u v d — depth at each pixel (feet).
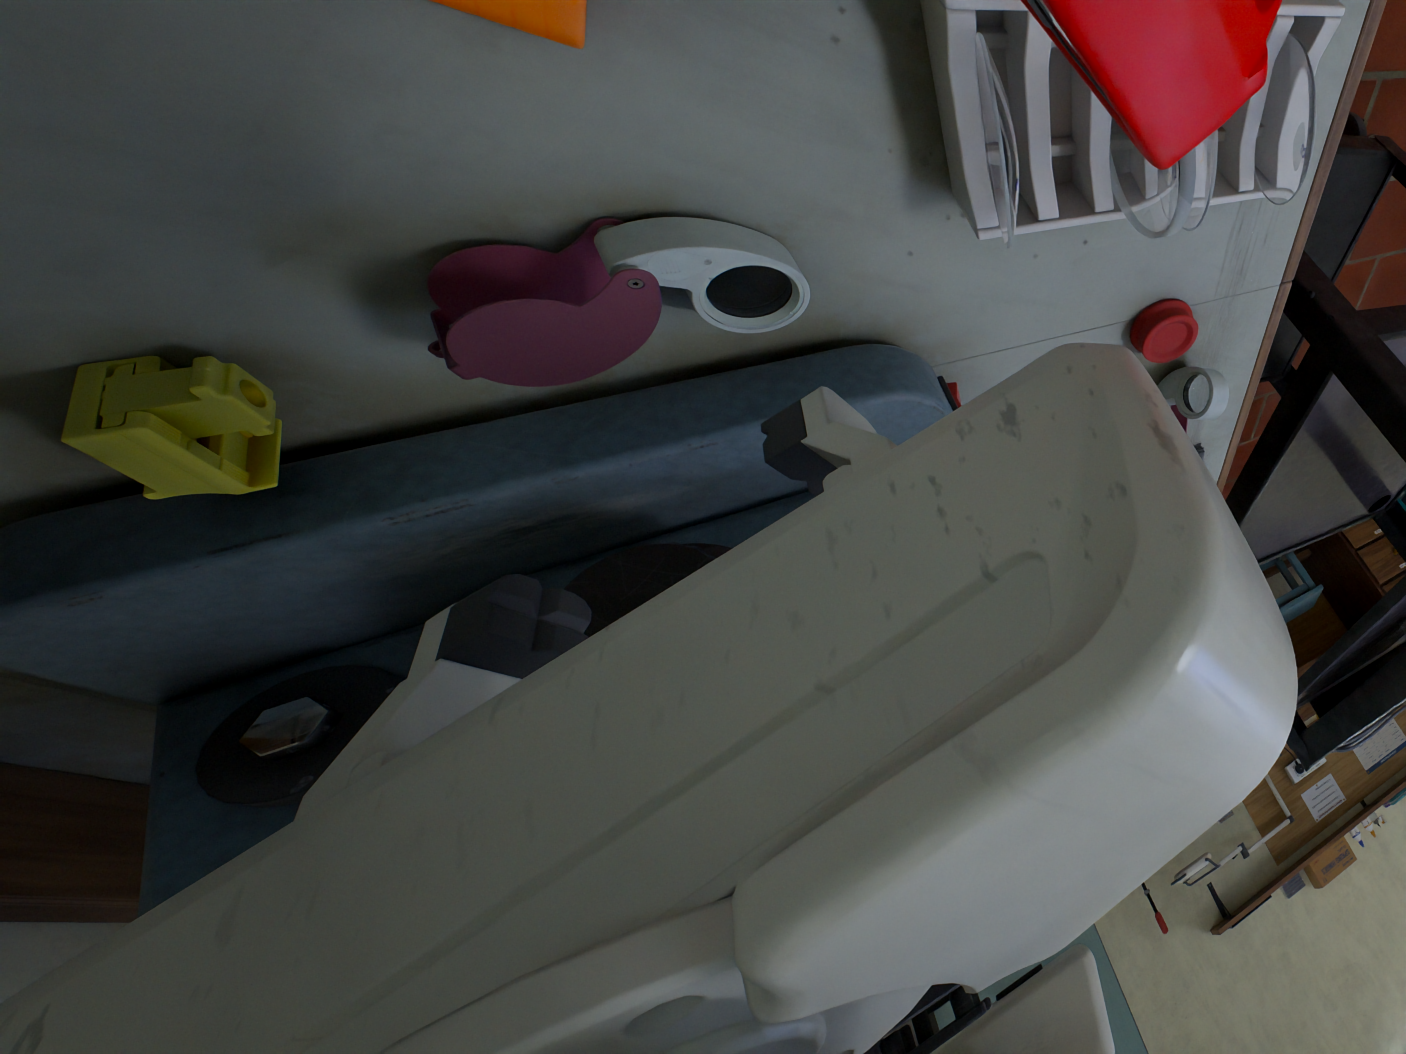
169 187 0.510
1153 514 0.267
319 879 0.285
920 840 0.202
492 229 0.634
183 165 0.505
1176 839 0.318
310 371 0.641
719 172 0.699
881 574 0.309
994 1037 1.336
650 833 0.270
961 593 0.295
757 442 0.825
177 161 0.502
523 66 0.562
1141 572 0.248
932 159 0.809
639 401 0.788
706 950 0.223
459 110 0.562
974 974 0.279
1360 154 4.142
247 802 0.627
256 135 0.513
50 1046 0.269
